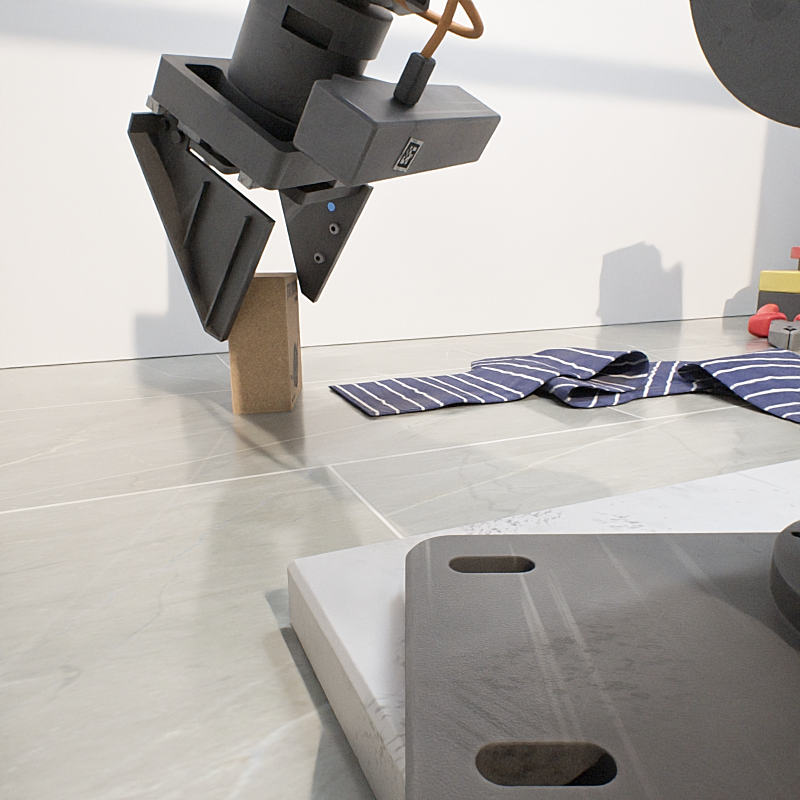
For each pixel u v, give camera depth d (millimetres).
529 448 279
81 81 467
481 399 358
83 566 180
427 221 593
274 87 281
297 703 124
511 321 649
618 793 70
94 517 212
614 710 83
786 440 286
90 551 188
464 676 90
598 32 622
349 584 135
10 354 484
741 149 722
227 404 365
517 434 300
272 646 142
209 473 253
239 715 121
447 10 241
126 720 121
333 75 281
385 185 570
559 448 278
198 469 257
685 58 668
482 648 96
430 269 603
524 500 222
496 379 401
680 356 501
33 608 159
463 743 78
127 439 300
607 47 629
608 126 648
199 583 170
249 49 279
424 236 594
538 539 132
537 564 121
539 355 437
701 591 111
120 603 160
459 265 614
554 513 169
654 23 645
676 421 318
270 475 250
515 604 108
